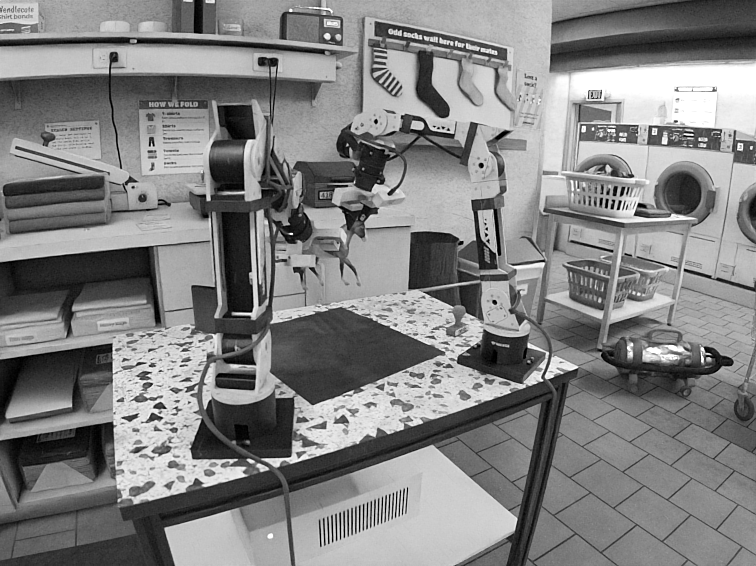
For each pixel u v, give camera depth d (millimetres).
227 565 931
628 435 1813
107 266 1724
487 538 1036
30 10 1188
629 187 2483
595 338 2852
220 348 628
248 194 566
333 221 1411
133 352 914
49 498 1197
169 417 695
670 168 4013
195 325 1042
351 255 1487
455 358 944
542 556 1227
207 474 573
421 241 2317
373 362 914
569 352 2642
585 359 2549
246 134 645
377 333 1059
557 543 1273
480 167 839
